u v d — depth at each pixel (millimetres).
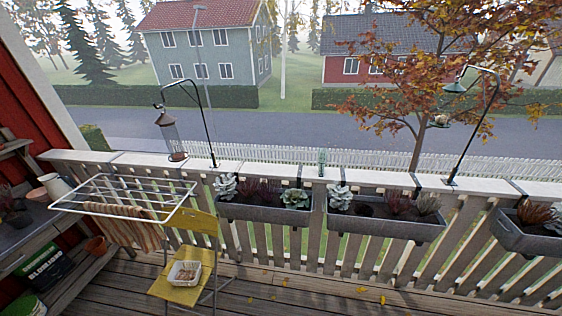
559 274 1320
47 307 1490
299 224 1211
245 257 1873
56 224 1416
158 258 2047
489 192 1080
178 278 1394
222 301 1699
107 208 1246
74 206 1495
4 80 1431
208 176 1410
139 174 1525
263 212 1202
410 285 1746
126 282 1860
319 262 1749
